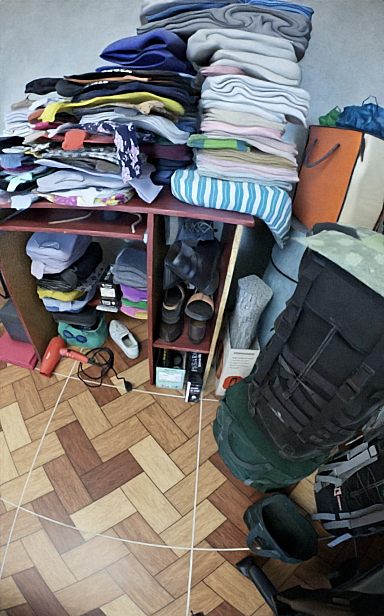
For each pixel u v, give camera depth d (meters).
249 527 0.562
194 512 0.623
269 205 0.570
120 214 0.703
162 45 0.379
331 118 0.609
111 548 0.485
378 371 0.344
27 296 0.856
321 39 0.613
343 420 0.398
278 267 0.821
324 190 0.639
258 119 0.503
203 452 0.804
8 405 0.797
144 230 0.648
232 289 1.398
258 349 0.846
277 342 0.490
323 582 0.394
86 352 1.097
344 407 0.404
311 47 0.646
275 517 0.607
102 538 0.506
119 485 0.664
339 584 0.233
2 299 1.283
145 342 1.201
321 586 0.383
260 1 0.345
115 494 0.636
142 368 1.076
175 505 0.636
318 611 0.124
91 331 1.062
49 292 0.876
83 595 0.331
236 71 0.447
